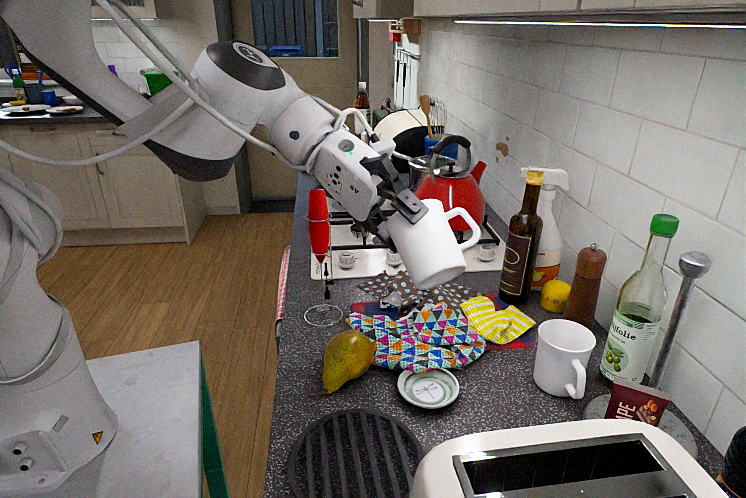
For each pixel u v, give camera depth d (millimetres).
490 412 716
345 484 585
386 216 1412
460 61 1752
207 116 559
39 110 2980
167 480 658
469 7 543
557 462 428
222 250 3283
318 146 620
